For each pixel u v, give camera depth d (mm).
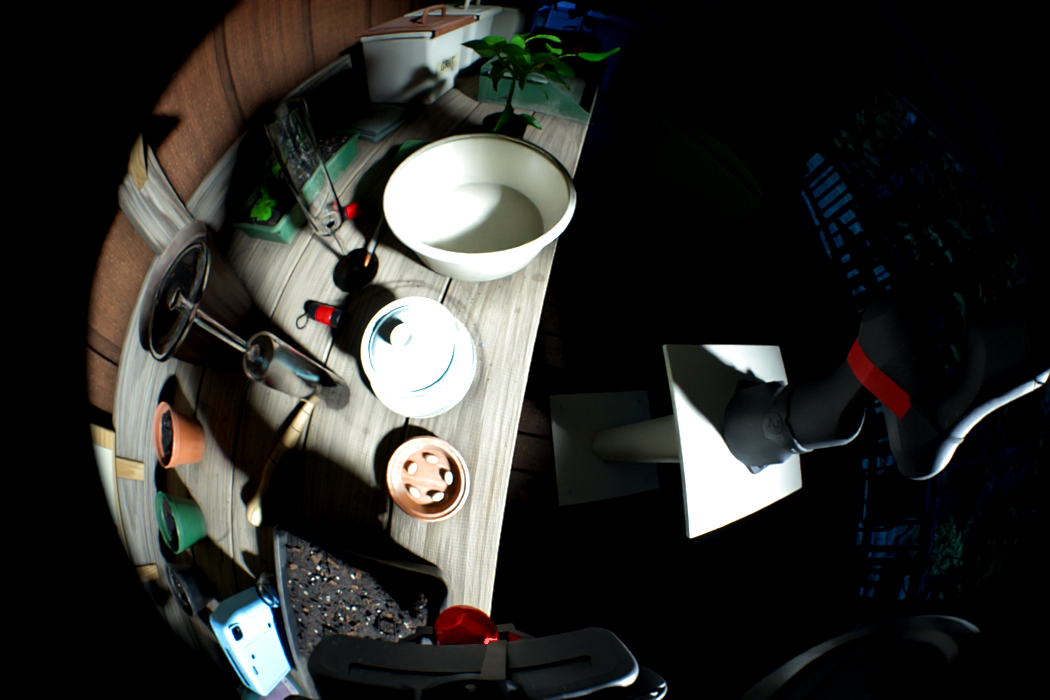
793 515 1382
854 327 1917
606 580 1043
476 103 490
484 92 469
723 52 1825
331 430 261
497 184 418
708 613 1072
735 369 550
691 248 1259
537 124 397
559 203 372
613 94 2276
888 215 1451
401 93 413
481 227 385
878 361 231
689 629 1028
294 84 233
